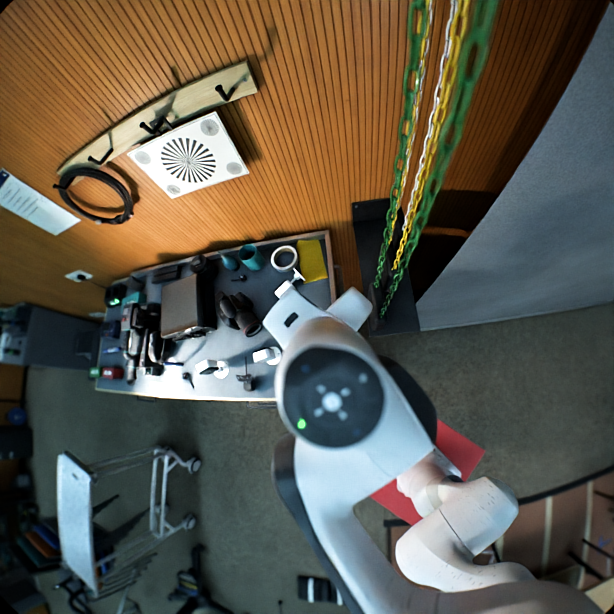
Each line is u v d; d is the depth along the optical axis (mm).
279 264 822
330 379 134
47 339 1323
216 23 227
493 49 243
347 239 889
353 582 113
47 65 186
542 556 780
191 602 944
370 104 388
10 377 2105
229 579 1164
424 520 317
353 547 138
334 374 134
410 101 145
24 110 234
